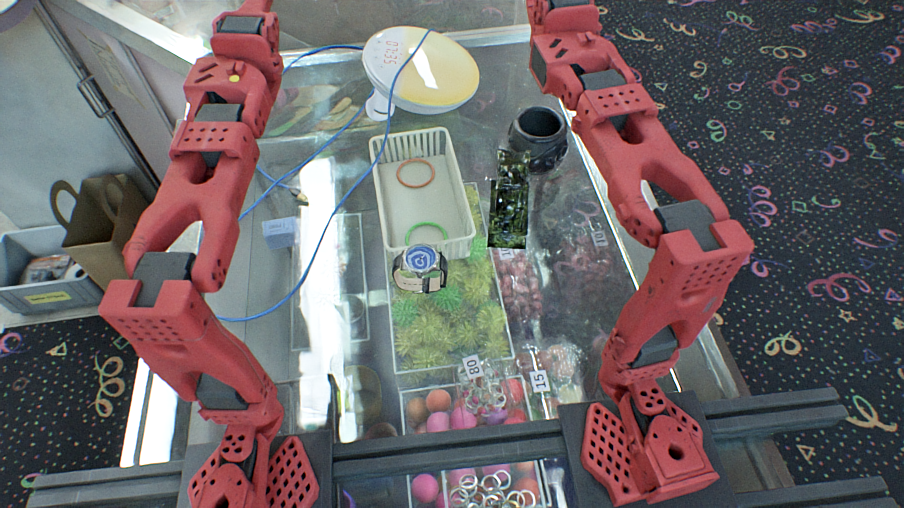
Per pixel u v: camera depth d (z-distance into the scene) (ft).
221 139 1.283
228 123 1.310
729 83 7.747
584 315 5.674
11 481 4.851
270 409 1.479
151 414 1.909
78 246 4.979
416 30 2.775
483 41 3.120
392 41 2.665
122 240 5.195
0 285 5.603
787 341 5.453
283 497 1.554
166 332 1.078
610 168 1.260
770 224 6.296
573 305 5.745
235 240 1.216
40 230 5.788
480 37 3.104
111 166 5.494
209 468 1.605
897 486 4.659
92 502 1.636
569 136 7.204
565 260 6.074
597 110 1.300
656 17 8.718
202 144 1.270
